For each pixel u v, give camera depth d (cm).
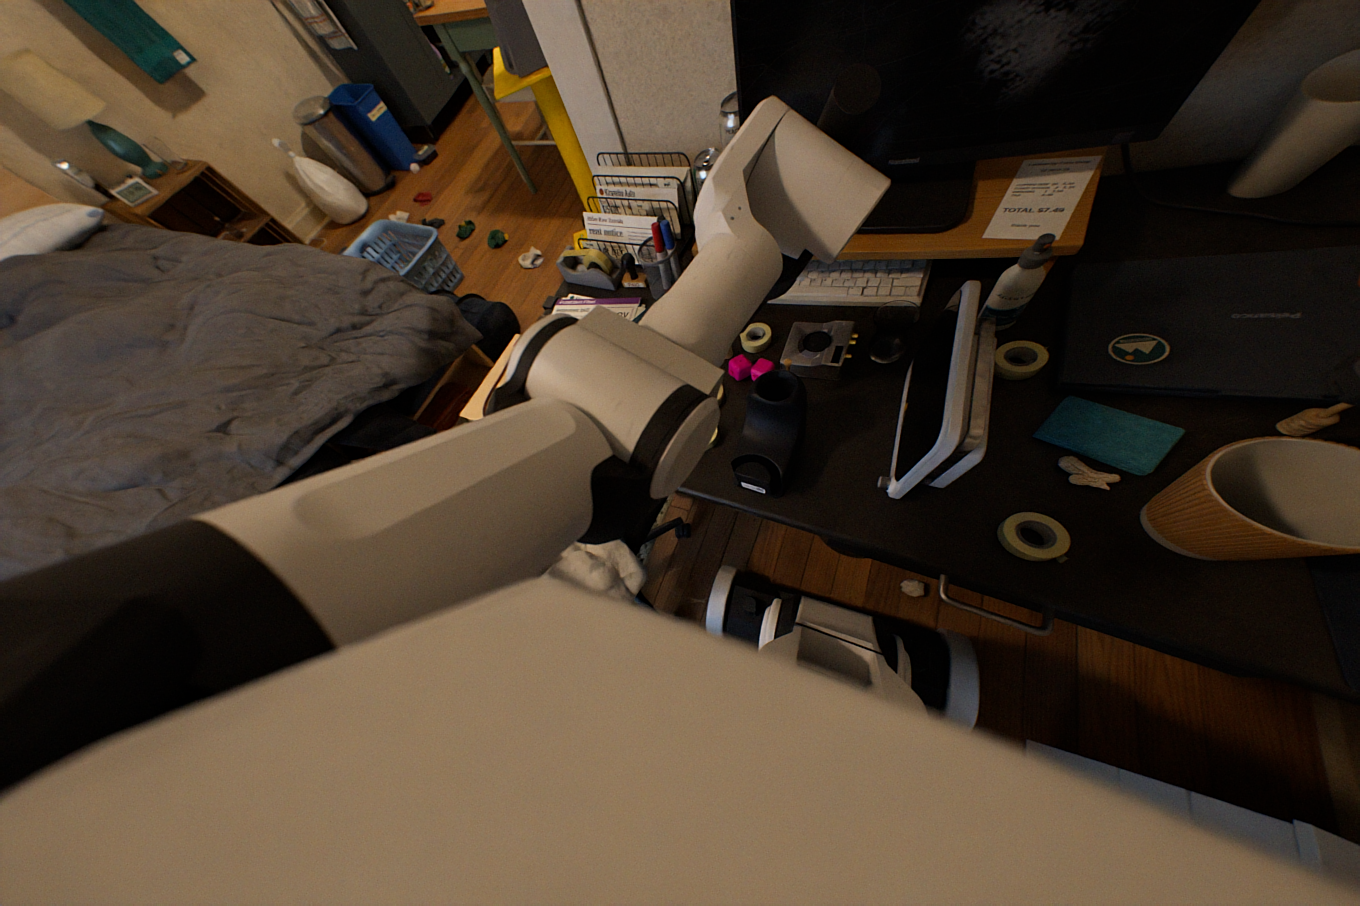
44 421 150.7
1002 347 63.7
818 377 71.3
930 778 5.1
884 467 62.1
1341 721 93.9
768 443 62.0
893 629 98.8
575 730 5.4
